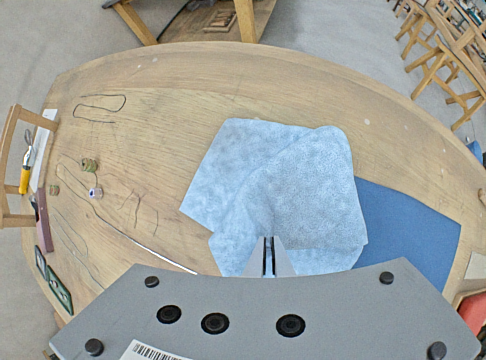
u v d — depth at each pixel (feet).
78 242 0.817
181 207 0.699
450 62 1.671
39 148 1.090
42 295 1.646
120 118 0.837
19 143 1.246
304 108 0.677
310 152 0.529
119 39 2.471
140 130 0.797
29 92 1.141
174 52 0.833
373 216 0.573
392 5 3.047
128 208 0.761
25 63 0.800
